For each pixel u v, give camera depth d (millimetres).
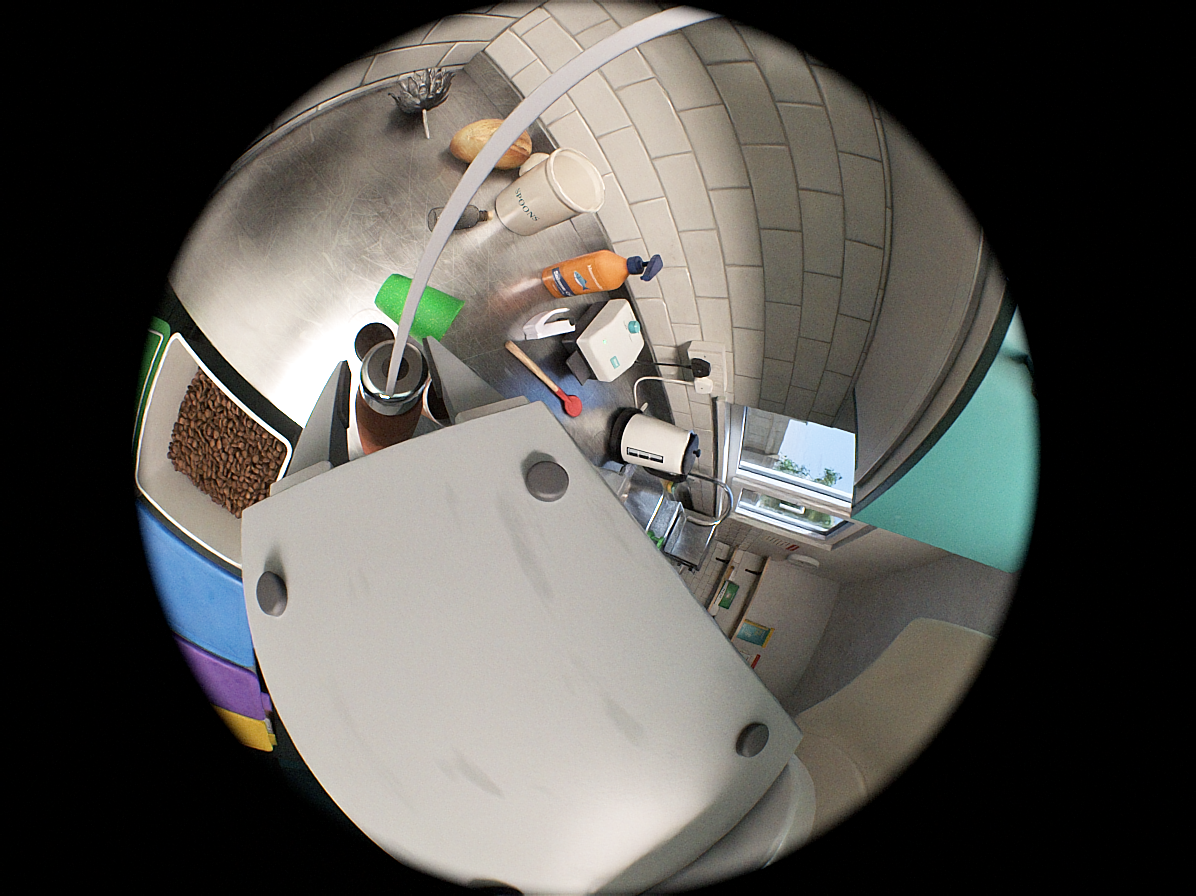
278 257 85
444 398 75
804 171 118
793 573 1787
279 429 190
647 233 378
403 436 99
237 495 147
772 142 107
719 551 2276
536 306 425
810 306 310
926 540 150
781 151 112
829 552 1102
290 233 81
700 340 558
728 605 1816
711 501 1466
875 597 820
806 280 276
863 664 548
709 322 497
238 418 150
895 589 636
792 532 1244
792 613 1589
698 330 535
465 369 74
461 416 57
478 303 340
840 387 390
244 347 91
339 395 55
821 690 773
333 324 188
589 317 492
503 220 303
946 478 86
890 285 144
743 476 1096
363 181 119
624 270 329
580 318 508
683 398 797
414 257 237
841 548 965
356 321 212
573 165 240
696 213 294
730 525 1683
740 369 559
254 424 184
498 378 412
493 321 371
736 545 2016
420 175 173
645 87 99
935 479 103
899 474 157
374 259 196
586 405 613
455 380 69
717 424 774
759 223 247
